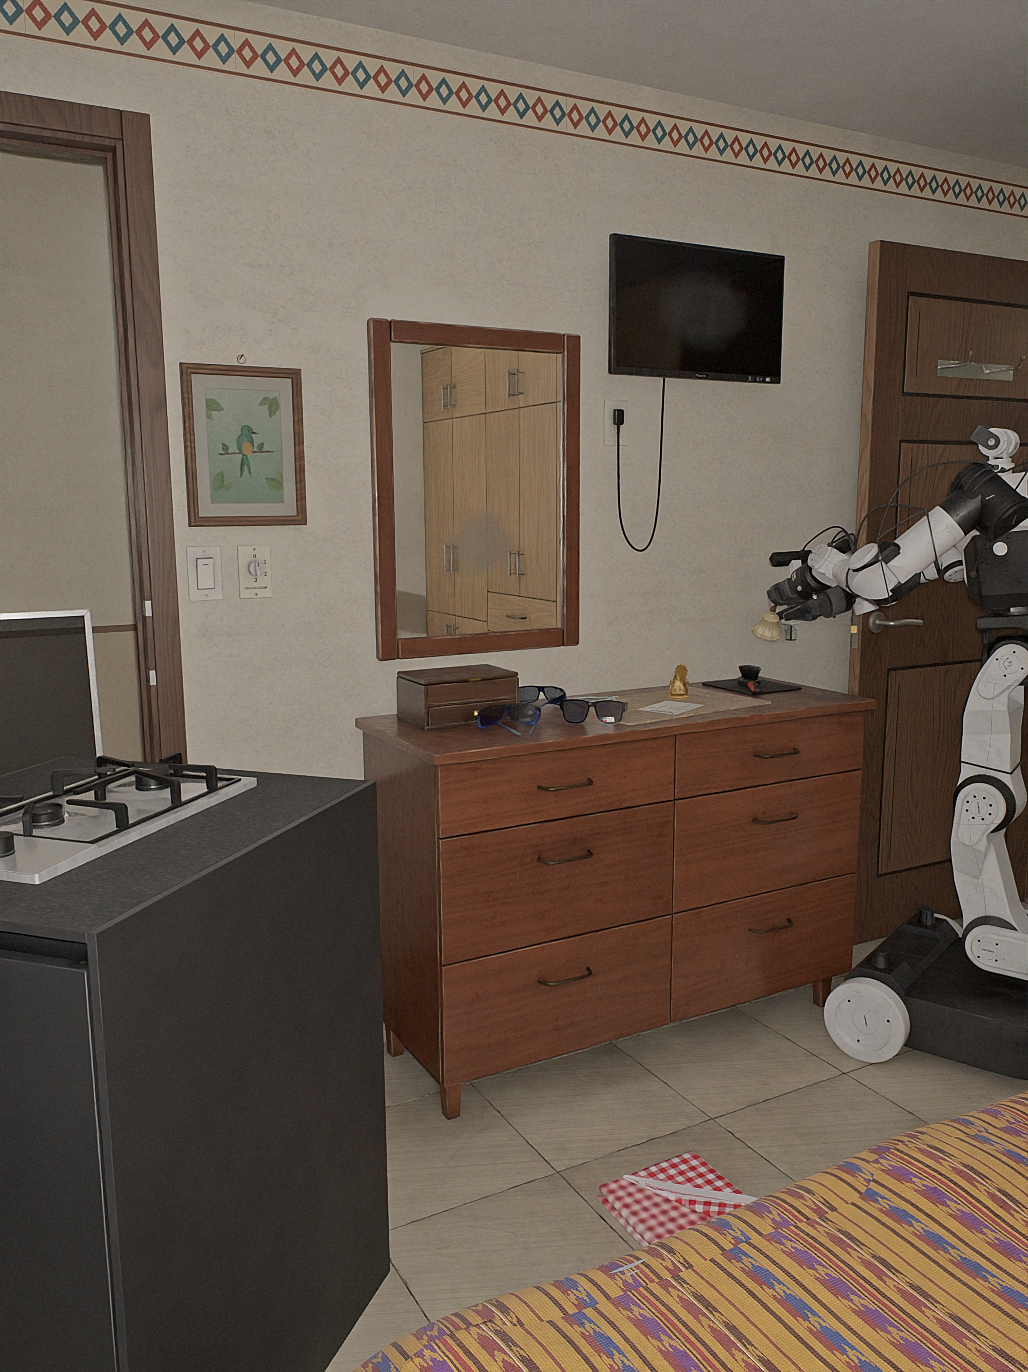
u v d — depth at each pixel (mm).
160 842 1478
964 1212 1226
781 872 2742
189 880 1328
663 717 2548
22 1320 1294
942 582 3293
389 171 2456
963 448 3250
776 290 2908
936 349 3141
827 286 3112
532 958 2414
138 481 2293
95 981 1173
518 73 2569
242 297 2342
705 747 2564
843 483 3252
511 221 2616
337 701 2582
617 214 2752
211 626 2413
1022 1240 1185
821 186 3049
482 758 2256
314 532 2495
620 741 2421
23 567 3233
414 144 2474
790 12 2326
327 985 1670
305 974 1603
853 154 3087
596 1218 2095
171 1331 1329
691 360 2810
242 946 1437
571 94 2642
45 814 1496
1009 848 3625
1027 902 3723
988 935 2630
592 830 2441
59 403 3216
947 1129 1388
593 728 2450
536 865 2383
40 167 3103
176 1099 1315
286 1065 1563
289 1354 1614
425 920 2362
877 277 2999
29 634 3258
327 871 1652
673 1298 1108
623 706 2481
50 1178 1242
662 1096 2522
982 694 2571
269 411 2395
